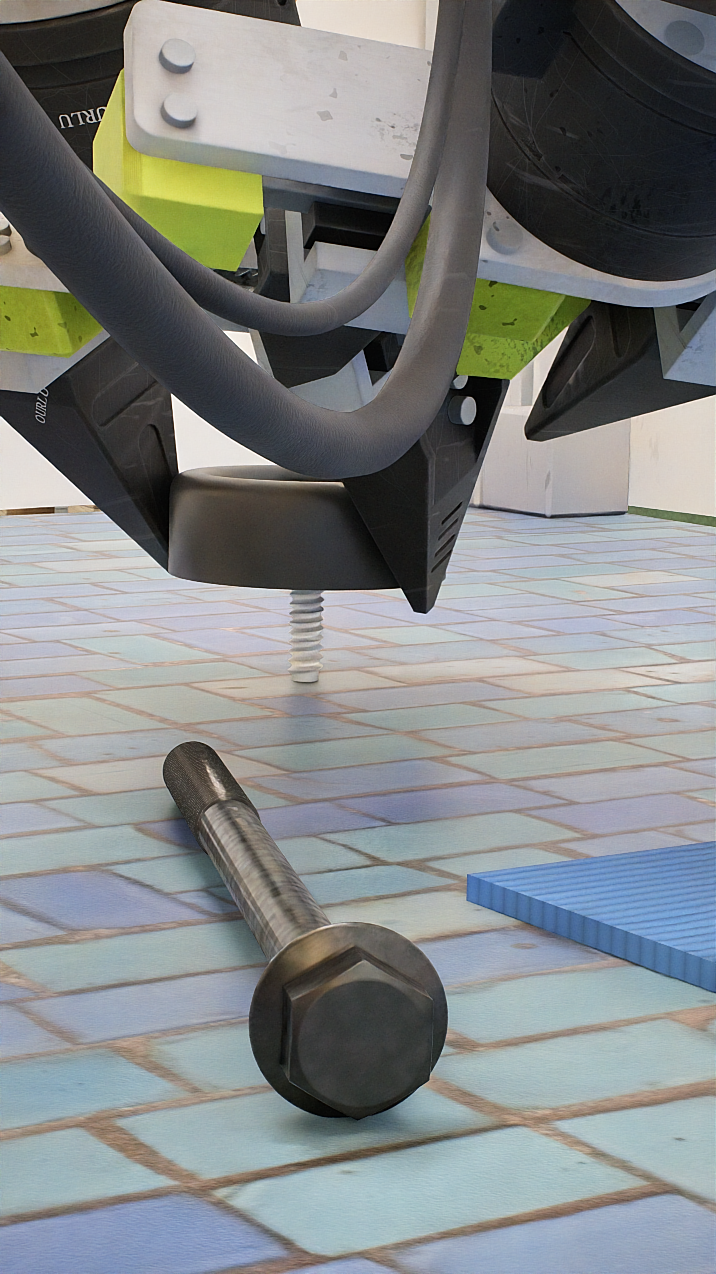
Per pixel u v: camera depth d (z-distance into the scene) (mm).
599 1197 283
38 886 410
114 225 175
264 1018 303
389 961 304
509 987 361
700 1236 272
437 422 539
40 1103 309
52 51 492
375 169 436
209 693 582
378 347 514
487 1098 314
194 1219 274
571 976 366
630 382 509
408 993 297
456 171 295
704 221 432
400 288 458
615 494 962
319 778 495
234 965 369
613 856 419
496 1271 262
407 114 445
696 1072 325
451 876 422
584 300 515
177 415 976
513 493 963
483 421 548
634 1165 293
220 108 432
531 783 494
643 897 393
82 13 489
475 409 544
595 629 687
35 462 950
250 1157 293
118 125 436
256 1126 303
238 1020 343
